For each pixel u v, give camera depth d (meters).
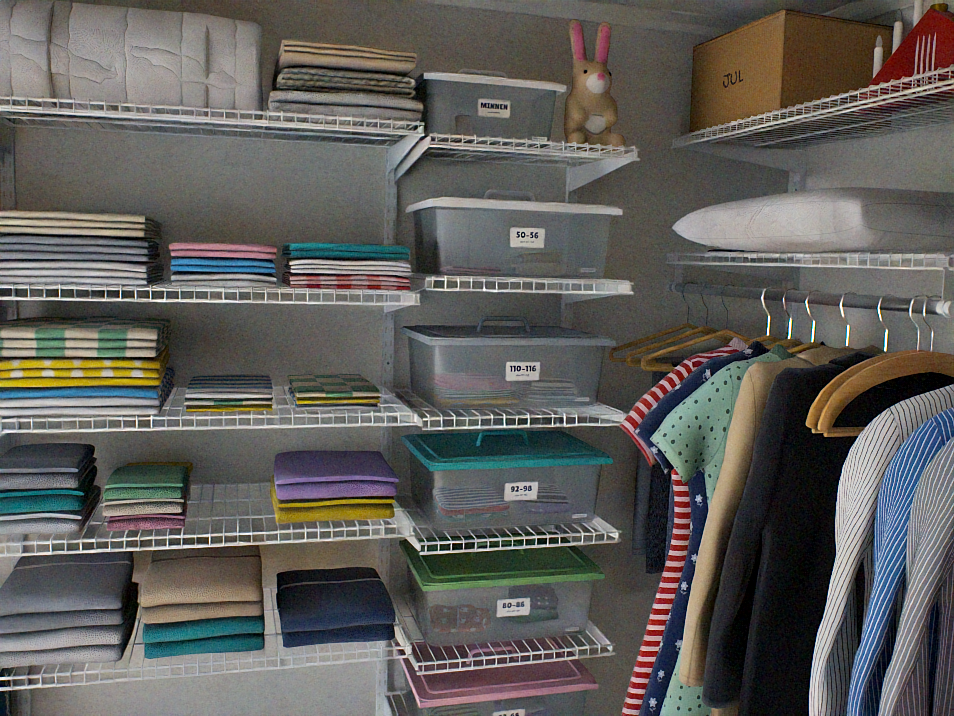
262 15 1.943
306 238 2.022
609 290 1.932
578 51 1.874
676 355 2.309
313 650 2.132
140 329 1.585
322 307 2.049
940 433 1.137
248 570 1.773
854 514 1.219
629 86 2.193
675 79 2.225
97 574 1.707
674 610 1.754
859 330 2.075
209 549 1.890
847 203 1.383
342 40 1.995
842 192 1.434
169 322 1.850
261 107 1.702
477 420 2.181
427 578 1.839
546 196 2.166
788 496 1.449
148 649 1.656
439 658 2.030
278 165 1.988
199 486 1.993
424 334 1.817
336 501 1.741
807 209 1.480
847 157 2.114
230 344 2.002
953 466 1.082
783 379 1.447
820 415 1.383
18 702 1.943
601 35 1.889
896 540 1.136
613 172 2.207
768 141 2.169
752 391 1.523
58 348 1.540
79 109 1.605
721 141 2.278
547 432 2.133
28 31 1.534
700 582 1.530
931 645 1.169
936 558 1.074
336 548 2.120
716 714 1.556
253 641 1.708
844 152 2.124
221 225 1.969
